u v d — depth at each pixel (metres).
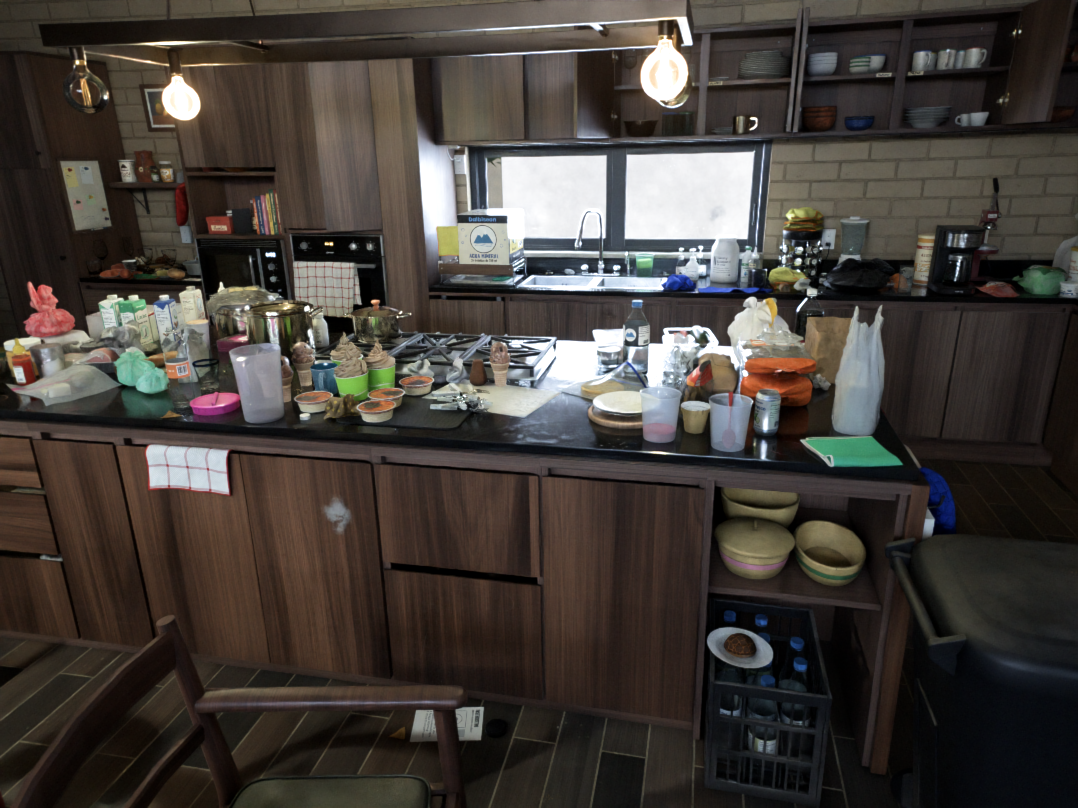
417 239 4.421
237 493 2.326
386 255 4.495
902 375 4.070
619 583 2.132
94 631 2.651
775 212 4.533
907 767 2.173
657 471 1.997
